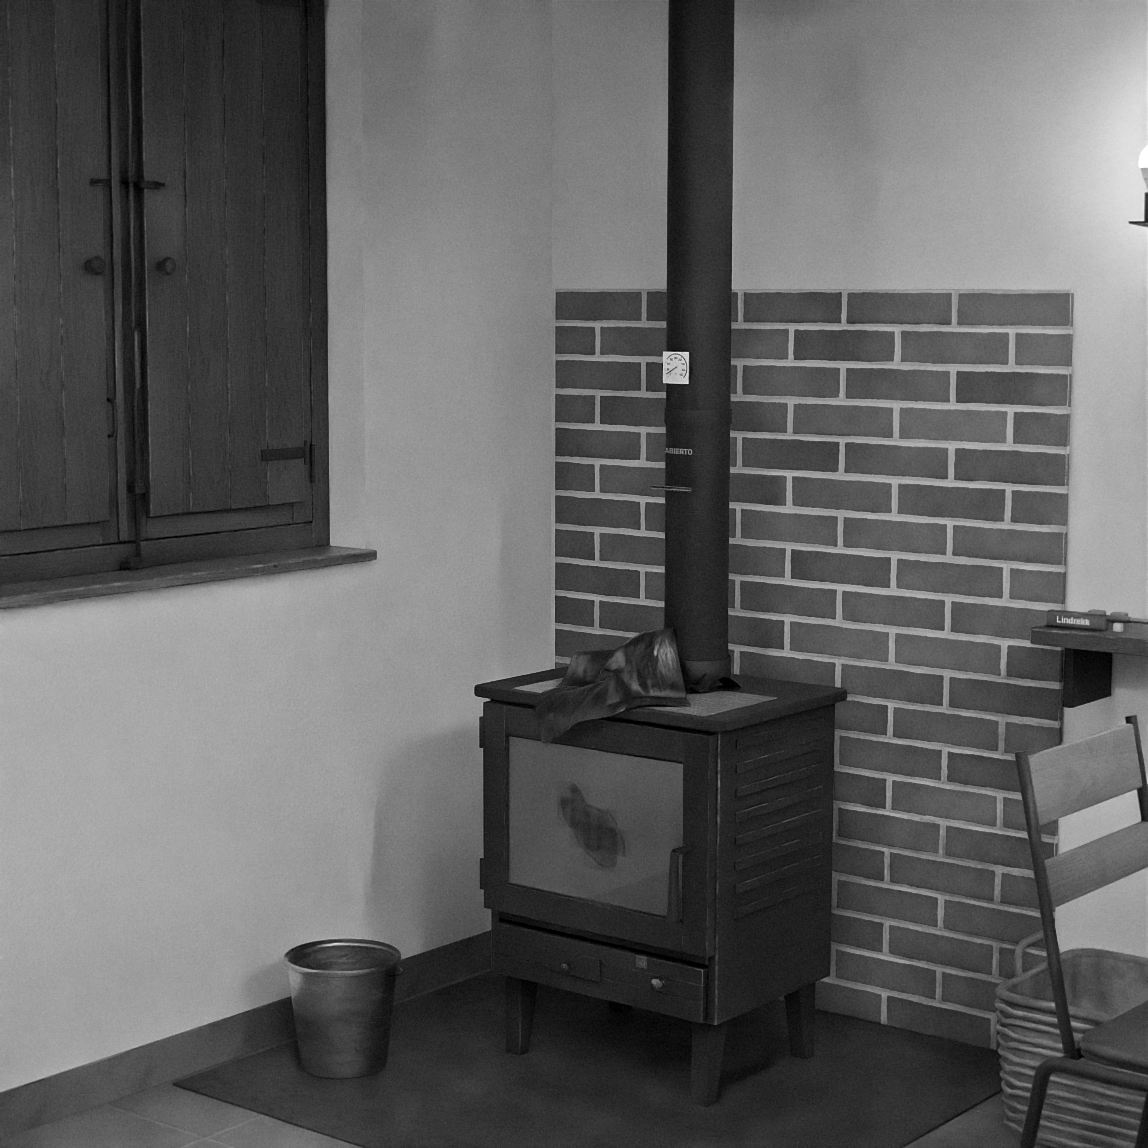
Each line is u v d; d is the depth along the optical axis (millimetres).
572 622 5042
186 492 4337
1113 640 3999
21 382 4012
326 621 4549
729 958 4124
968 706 4434
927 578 4464
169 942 4286
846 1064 4388
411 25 4603
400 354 4656
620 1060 4410
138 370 4170
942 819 4495
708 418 4313
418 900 4834
